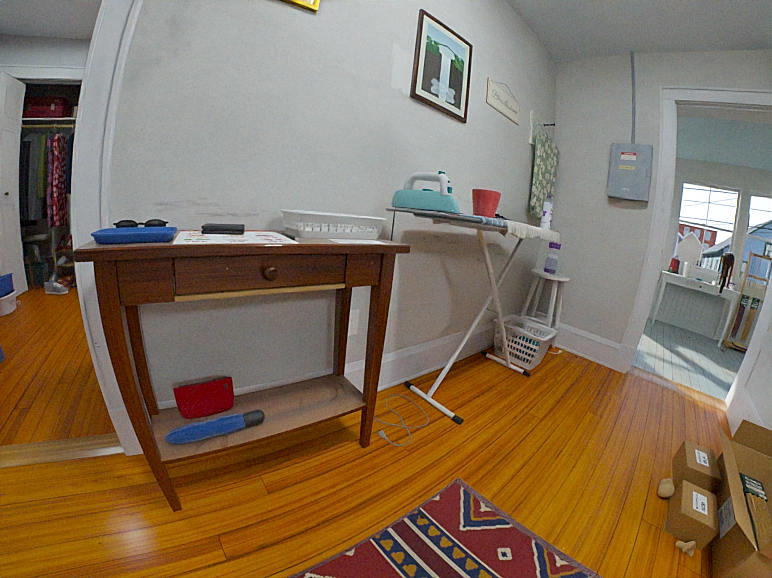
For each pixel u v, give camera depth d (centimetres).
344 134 96.4
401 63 101.4
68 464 53.9
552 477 86.3
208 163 72.0
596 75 162.3
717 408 112.6
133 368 48.0
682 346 223.4
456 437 110.0
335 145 95.6
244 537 56.6
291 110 82.4
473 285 171.3
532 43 157.0
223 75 66.2
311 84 83.4
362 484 83.2
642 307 159.2
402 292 134.7
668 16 86.7
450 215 83.2
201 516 58.7
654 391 142.2
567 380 159.8
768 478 46.4
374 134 103.9
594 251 187.3
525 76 158.7
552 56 178.8
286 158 86.4
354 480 84.5
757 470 51.9
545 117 186.6
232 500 67.4
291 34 73.3
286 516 66.7
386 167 111.4
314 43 78.9
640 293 160.2
